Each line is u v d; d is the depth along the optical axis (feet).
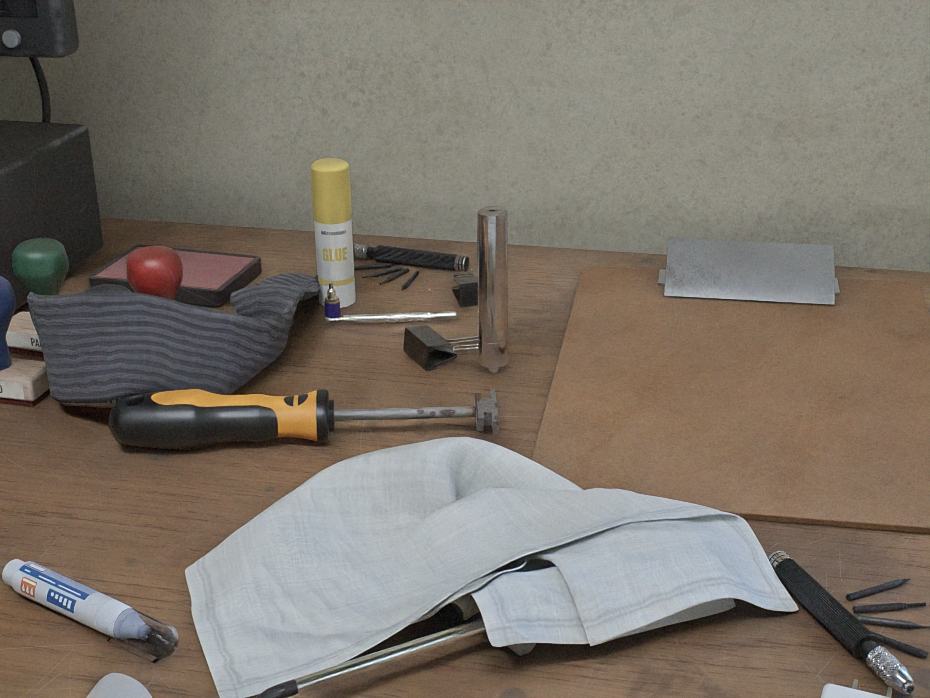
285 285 2.792
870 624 1.899
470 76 3.281
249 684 1.790
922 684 1.780
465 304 2.952
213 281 3.007
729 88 3.152
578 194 3.340
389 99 3.351
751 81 3.134
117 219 3.524
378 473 2.117
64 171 3.076
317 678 1.720
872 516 2.132
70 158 3.096
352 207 3.493
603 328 2.811
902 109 3.083
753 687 1.779
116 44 3.457
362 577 1.998
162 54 3.440
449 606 1.953
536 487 2.140
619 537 1.904
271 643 1.873
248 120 3.460
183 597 1.983
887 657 1.775
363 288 3.065
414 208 3.455
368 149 3.418
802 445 2.345
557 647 1.862
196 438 2.339
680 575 1.862
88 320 2.402
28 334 2.728
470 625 1.813
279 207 3.540
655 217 3.320
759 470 2.268
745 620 1.912
